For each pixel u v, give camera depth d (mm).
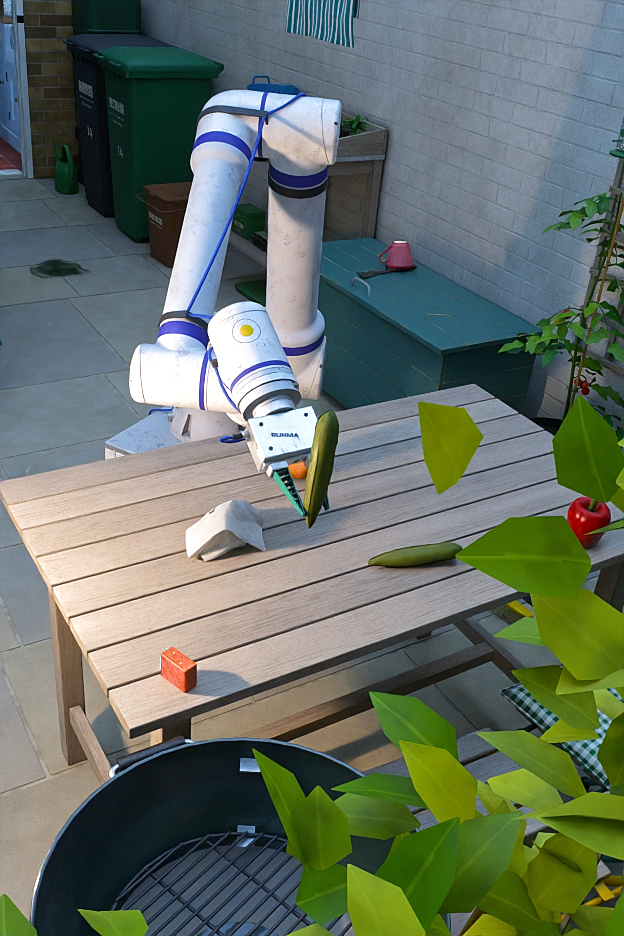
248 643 1450
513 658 2293
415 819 495
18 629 2499
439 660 2272
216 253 1572
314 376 2159
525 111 3320
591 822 354
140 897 1148
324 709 2100
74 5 5746
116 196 5404
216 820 1258
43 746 2165
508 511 1839
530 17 3206
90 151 5606
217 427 2247
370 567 1642
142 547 1635
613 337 3172
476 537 1751
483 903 420
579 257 3248
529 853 604
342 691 2405
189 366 1500
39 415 3515
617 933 309
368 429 2082
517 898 434
